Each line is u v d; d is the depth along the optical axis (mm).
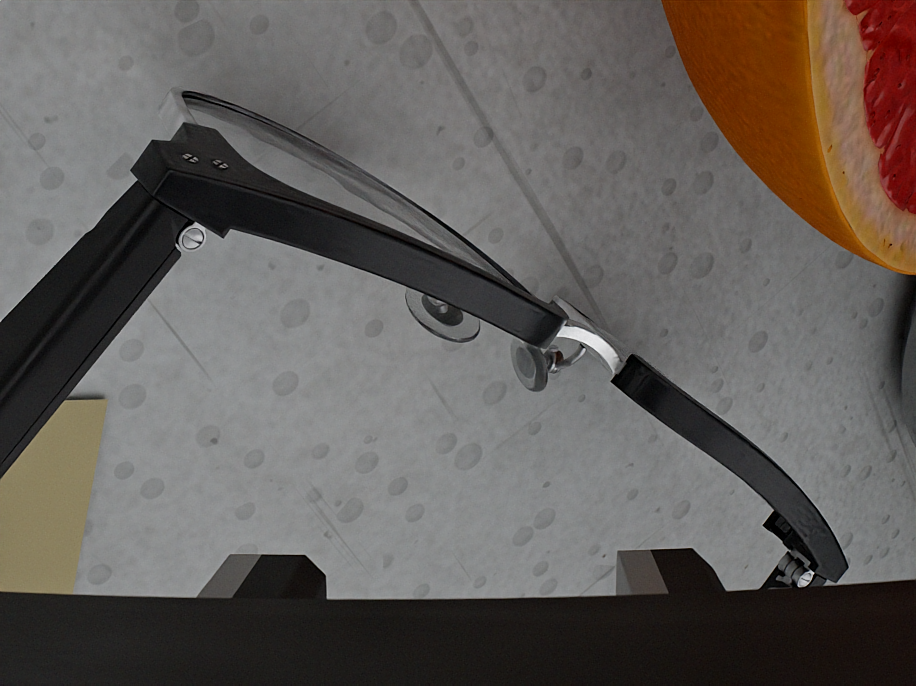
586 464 279
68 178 218
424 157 239
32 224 218
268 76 224
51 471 234
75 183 219
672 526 295
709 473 293
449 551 274
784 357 289
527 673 82
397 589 272
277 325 241
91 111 215
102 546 244
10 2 205
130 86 216
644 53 248
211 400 241
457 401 261
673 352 277
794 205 202
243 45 221
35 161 215
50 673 85
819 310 288
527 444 271
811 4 173
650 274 267
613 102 250
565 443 274
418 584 274
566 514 282
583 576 290
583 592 292
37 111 212
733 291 277
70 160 217
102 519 242
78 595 97
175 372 237
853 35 179
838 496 314
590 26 242
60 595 97
